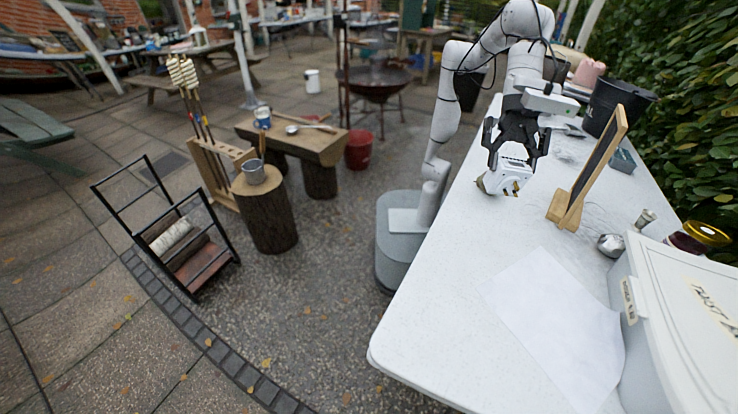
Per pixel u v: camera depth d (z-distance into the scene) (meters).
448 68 0.714
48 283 1.142
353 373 0.981
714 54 0.851
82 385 0.831
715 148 0.696
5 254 1.277
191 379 0.898
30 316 1.019
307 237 1.499
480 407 0.323
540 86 0.385
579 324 0.408
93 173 1.953
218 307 1.150
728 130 0.707
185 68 1.004
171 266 1.139
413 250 1.078
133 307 1.091
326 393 0.920
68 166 1.813
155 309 1.101
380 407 0.890
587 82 1.343
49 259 1.256
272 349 1.031
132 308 1.087
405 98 3.217
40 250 1.302
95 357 0.903
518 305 0.441
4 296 1.090
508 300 0.449
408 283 0.475
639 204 0.676
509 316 0.425
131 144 2.349
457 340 0.398
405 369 0.364
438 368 0.366
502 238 0.561
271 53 5.480
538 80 0.384
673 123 0.975
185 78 1.039
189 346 0.997
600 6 2.022
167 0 7.773
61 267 1.219
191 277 1.148
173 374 0.900
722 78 0.731
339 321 1.143
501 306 0.440
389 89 2.056
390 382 0.960
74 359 0.893
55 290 1.115
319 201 1.730
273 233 1.278
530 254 0.527
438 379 0.354
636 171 0.829
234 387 0.901
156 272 1.257
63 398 0.804
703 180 0.709
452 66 0.703
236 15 2.233
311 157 1.438
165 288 1.193
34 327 0.982
